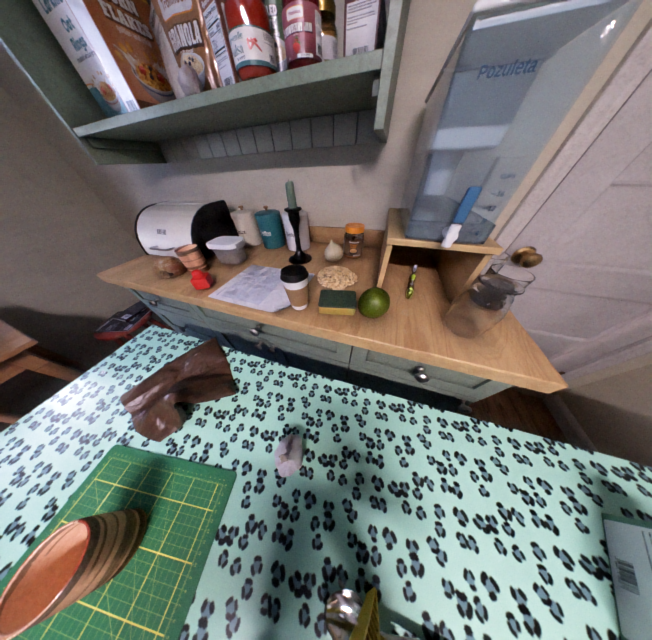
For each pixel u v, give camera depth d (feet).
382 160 1.659
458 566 0.669
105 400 1.239
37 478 0.913
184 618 0.601
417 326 1.144
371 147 1.617
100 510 0.813
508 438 0.981
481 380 1.187
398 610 0.605
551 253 1.746
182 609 0.615
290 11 0.790
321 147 1.716
